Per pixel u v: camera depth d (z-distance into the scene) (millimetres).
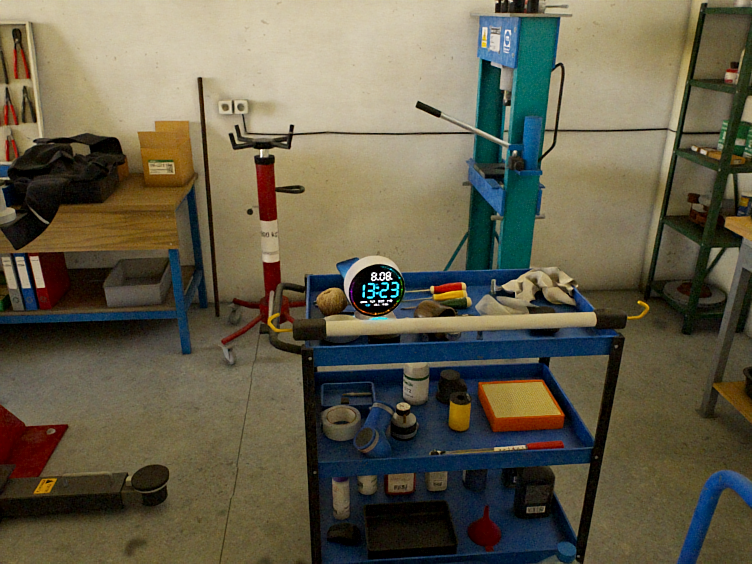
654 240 3710
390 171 3488
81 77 3160
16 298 2986
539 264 3795
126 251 3542
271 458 2425
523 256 2975
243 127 3326
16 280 2949
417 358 1512
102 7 3044
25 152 2991
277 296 1730
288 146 2795
